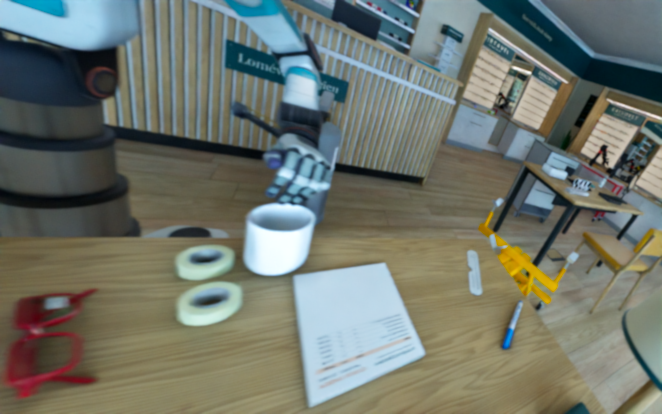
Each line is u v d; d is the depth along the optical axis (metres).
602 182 2.726
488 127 4.584
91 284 0.312
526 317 0.584
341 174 2.131
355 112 1.947
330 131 1.320
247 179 1.613
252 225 0.366
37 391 0.233
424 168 2.482
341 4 1.773
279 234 0.376
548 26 4.549
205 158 1.612
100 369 0.259
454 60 4.051
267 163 0.363
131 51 1.284
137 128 1.428
